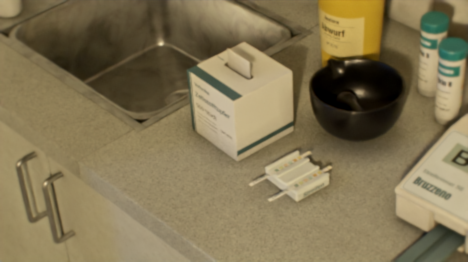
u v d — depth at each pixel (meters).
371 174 1.521
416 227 1.428
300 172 1.508
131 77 2.069
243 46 1.605
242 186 1.515
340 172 1.528
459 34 1.747
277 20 1.866
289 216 1.459
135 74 2.076
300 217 1.457
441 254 1.352
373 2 1.609
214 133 1.579
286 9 1.895
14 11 1.918
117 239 1.659
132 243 1.624
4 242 2.072
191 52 2.105
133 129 1.639
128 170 1.559
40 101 1.711
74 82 1.746
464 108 1.633
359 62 1.614
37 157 1.749
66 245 1.834
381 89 1.619
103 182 1.548
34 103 1.707
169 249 1.536
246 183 1.520
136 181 1.538
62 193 1.740
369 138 1.549
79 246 1.791
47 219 1.844
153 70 2.084
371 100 1.630
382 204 1.469
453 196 1.378
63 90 1.732
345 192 1.493
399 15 1.831
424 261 1.344
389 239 1.413
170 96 2.009
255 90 1.513
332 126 1.540
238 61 1.542
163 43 2.151
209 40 2.037
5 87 1.748
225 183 1.523
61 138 1.630
